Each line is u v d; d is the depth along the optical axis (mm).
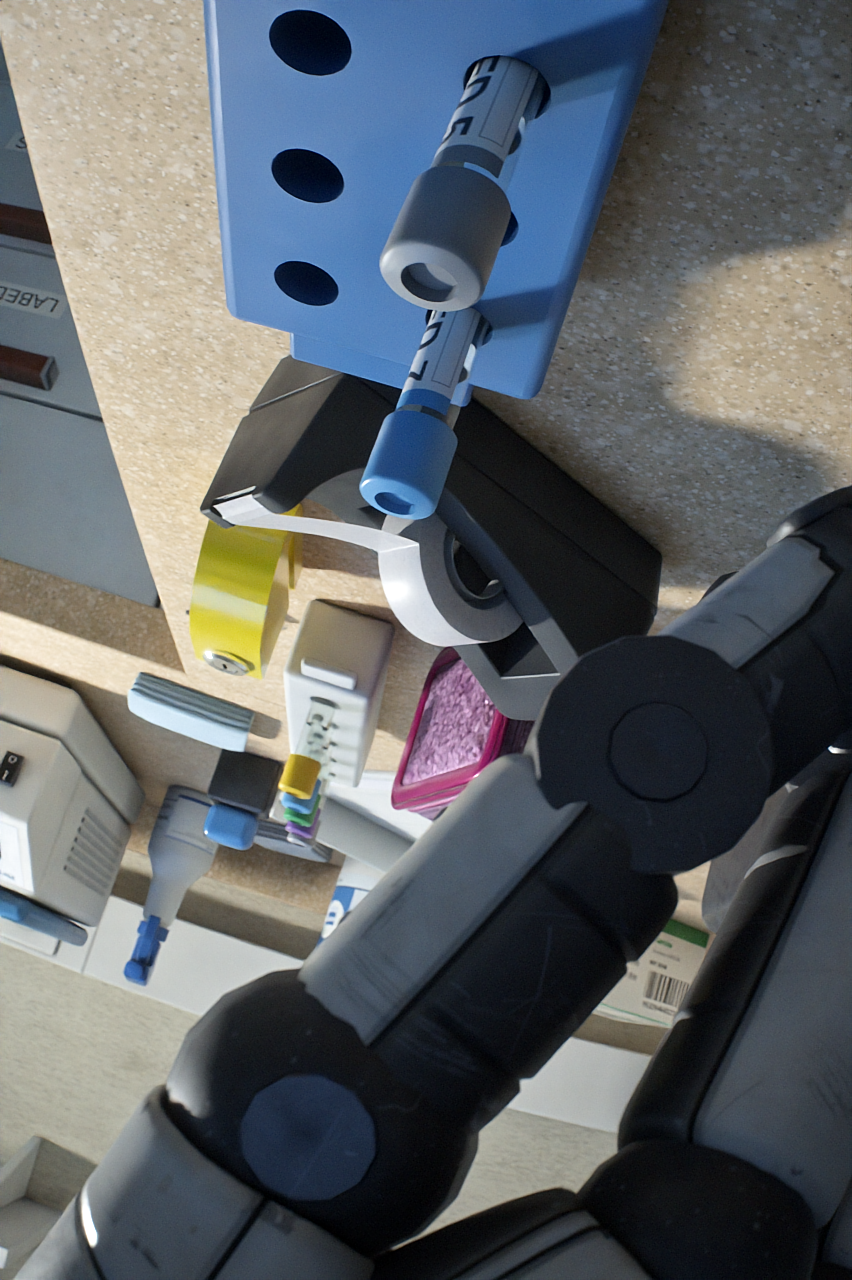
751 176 227
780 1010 98
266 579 429
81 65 248
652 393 313
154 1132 95
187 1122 96
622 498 371
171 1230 87
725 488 346
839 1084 93
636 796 103
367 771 806
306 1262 87
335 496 350
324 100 190
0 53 971
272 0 170
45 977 1212
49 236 869
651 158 232
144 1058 1190
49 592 736
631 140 229
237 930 1258
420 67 177
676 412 318
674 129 222
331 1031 97
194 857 1073
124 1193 92
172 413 405
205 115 256
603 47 162
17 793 786
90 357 383
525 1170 1181
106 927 1195
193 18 226
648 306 279
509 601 360
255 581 430
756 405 303
